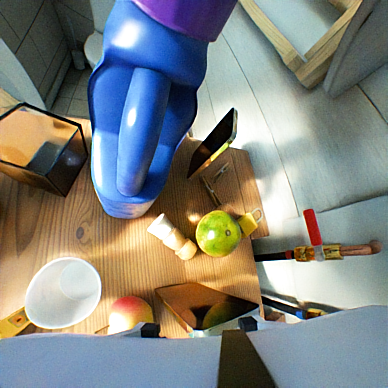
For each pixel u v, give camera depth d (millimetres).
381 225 173
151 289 207
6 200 152
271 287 357
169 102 103
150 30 55
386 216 169
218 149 207
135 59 64
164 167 156
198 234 241
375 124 188
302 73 248
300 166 307
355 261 197
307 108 286
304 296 264
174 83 89
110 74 79
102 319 163
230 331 53
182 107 109
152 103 71
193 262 253
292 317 297
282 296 327
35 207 166
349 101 216
